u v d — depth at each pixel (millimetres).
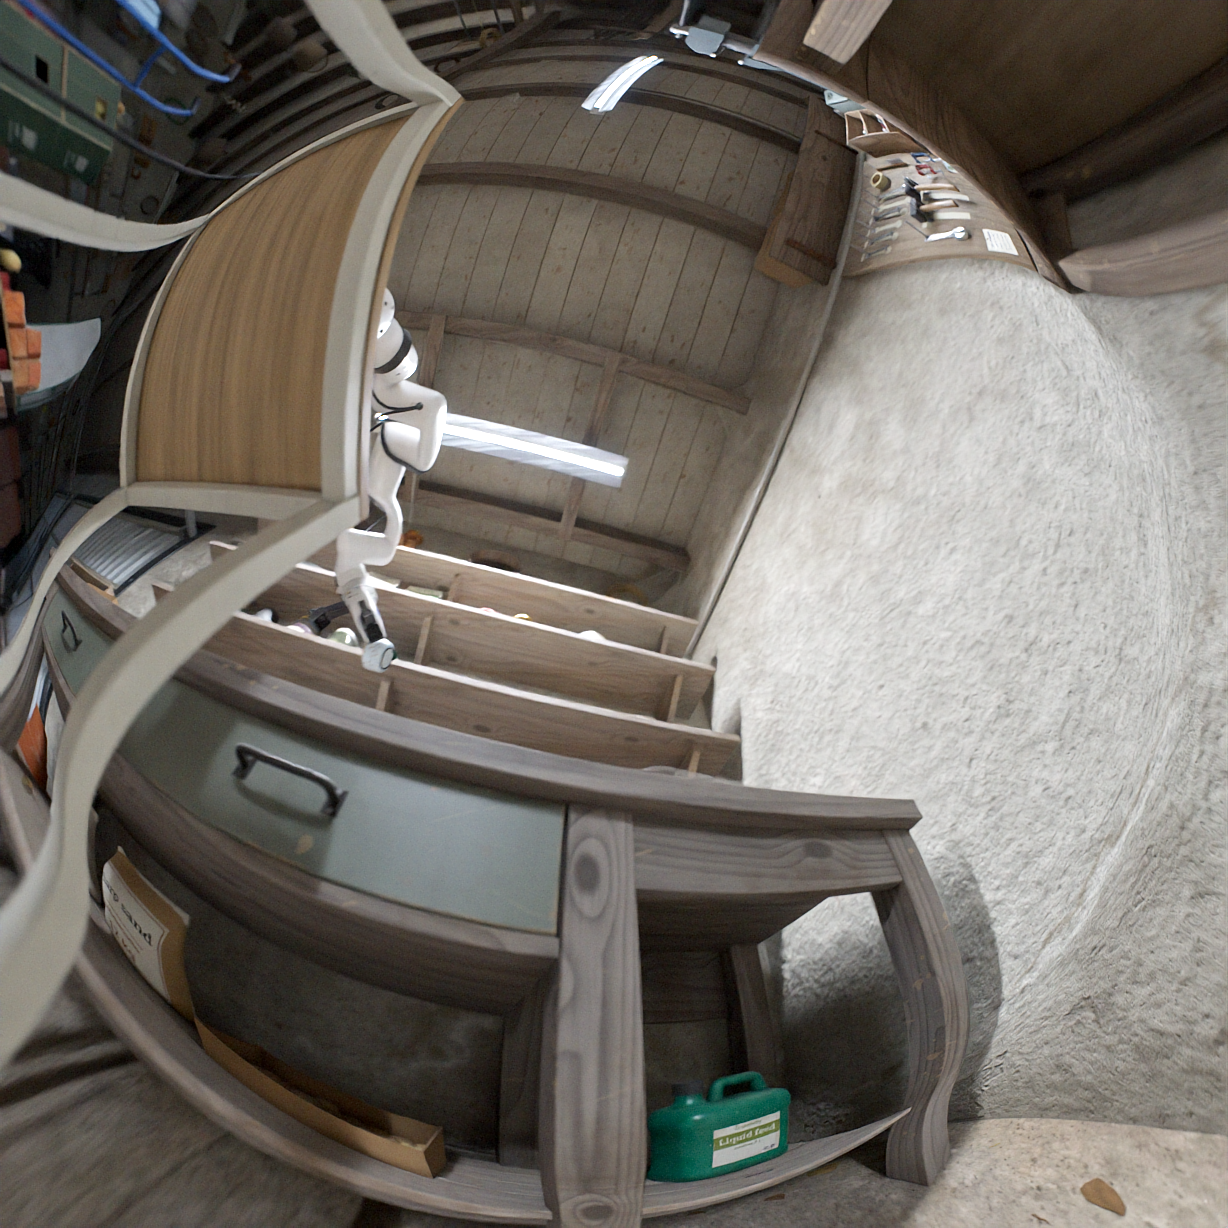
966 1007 204
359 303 210
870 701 758
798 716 992
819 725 901
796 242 1019
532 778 401
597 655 1320
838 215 930
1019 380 407
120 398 1336
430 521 2236
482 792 398
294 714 363
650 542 2220
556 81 716
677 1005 624
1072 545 338
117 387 1226
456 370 1817
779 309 1555
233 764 307
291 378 247
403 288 1563
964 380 562
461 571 1491
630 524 2262
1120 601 228
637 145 1152
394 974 390
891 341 798
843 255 967
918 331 687
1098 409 196
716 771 1145
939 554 641
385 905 271
